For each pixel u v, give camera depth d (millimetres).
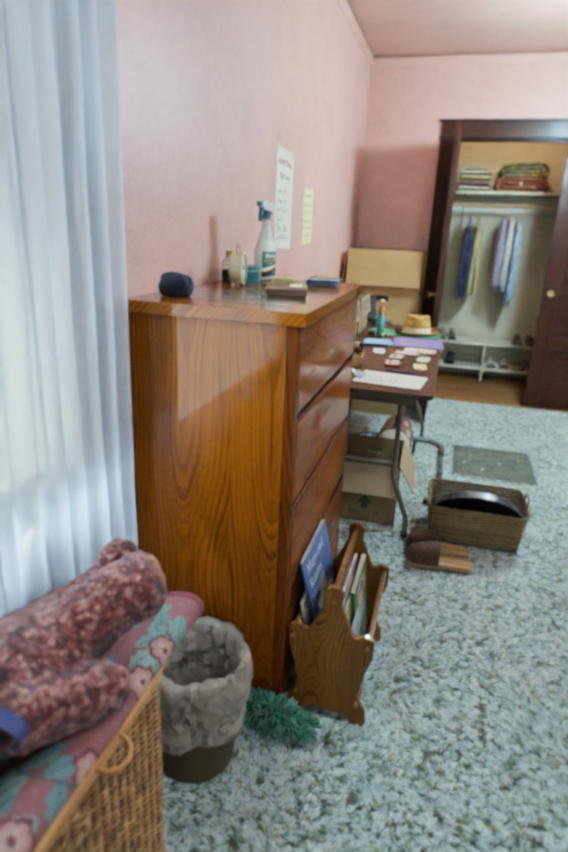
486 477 3407
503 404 4917
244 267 1843
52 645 900
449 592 2304
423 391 2325
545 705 1766
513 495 2814
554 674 1893
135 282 1537
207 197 1904
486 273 5665
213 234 1988
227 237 2112
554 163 5241
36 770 811
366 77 4343
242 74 2057
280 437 1432
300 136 2855
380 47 4187
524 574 2448
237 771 1512
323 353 1645
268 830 1362
